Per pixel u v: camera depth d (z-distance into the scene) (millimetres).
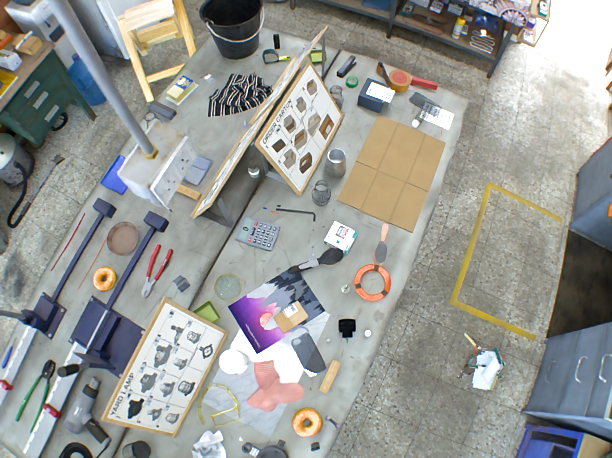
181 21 2478
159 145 837
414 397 2049
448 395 2043
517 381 2045
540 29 3104
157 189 823
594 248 2312
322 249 1509
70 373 922
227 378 1345
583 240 2336
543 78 2862
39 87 2127
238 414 1292
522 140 2629
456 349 2134
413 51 2941
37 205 2533
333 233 1501
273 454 1243
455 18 2812
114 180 1637
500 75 2858
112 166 1658
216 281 1458
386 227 1522
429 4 2873
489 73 2790
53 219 2488
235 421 1291
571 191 2476
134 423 1128
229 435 1273
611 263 2268
